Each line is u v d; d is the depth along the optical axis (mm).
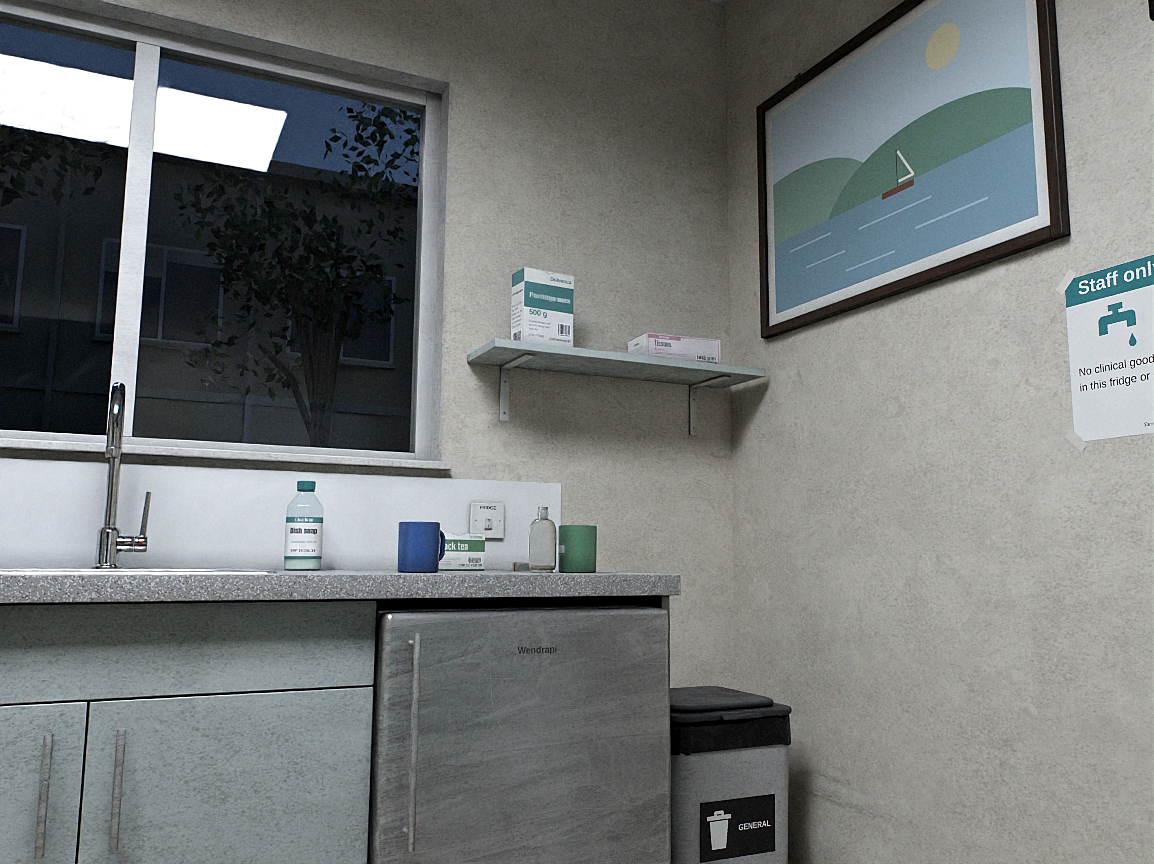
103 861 1363
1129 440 1574
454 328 2310
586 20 2589
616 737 1699
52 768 1349
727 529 2591
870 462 2128
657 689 1748
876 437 2116
